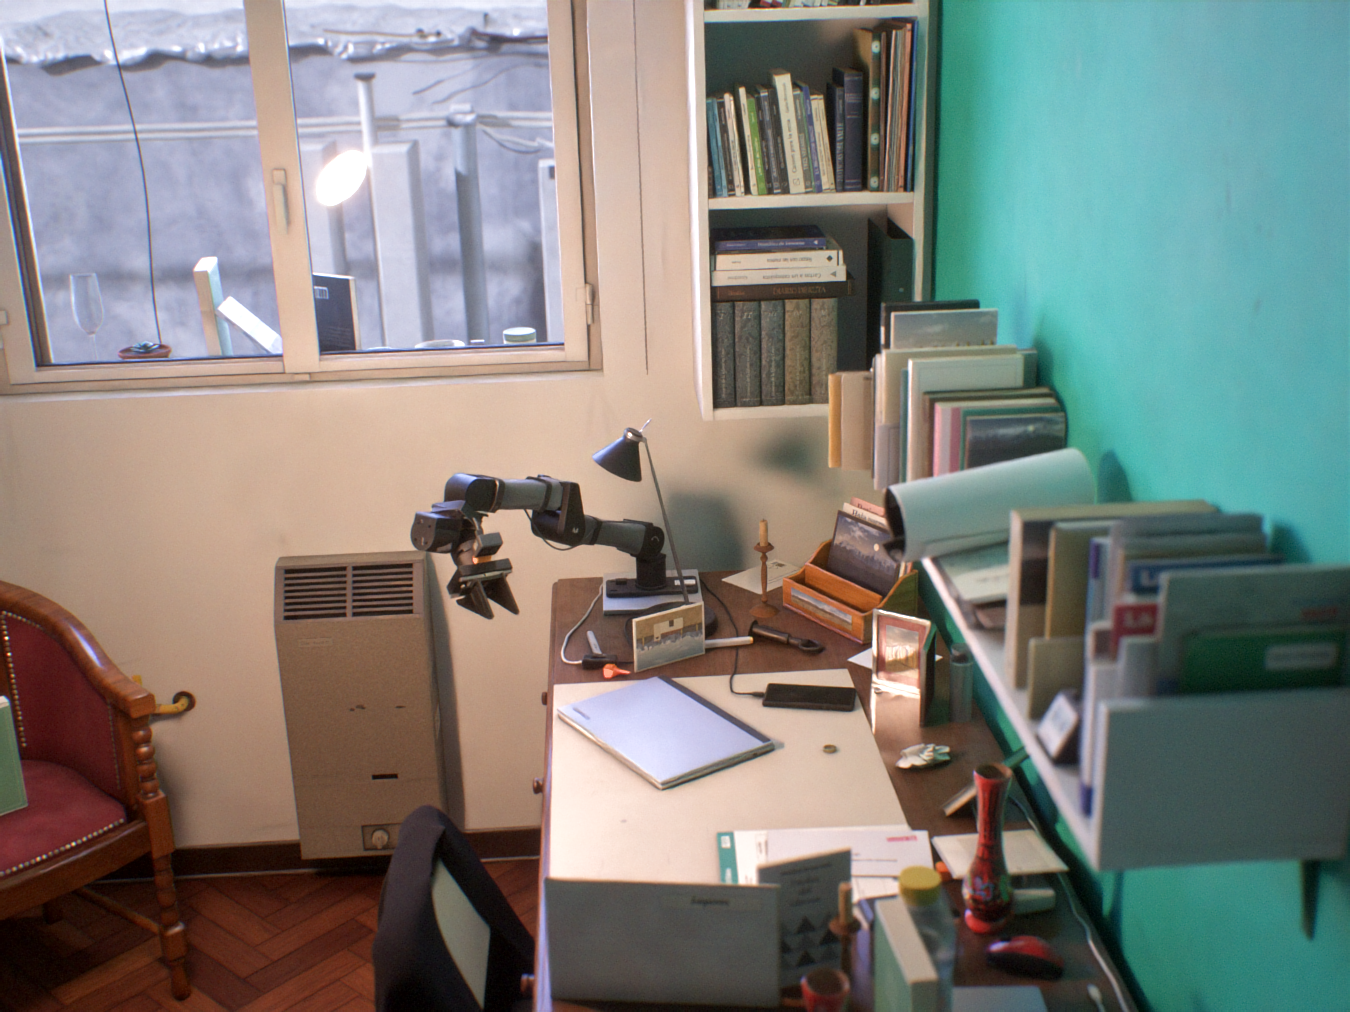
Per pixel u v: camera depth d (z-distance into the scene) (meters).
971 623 1.884
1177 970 1.888
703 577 3.345
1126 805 1.402
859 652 2.970
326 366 3.343
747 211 3.243
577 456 3.394
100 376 3.324
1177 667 1.399
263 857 3.649
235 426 3.325
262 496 3.378
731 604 3.203
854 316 3.329
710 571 3.377
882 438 2.348
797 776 2.527
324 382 3.363
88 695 3.153
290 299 3.291
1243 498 1.628
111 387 3.341
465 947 2.234
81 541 3.385
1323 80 1.409
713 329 3.054
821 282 3.041
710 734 2.634
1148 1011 2.000
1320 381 1.442
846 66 3.161
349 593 3.356
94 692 3.131
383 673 3.383
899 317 2.377
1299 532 1.500
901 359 2.325
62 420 3.297
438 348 3.368
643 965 1.982
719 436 3.400
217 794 3.601
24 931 3.471
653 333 3.317
